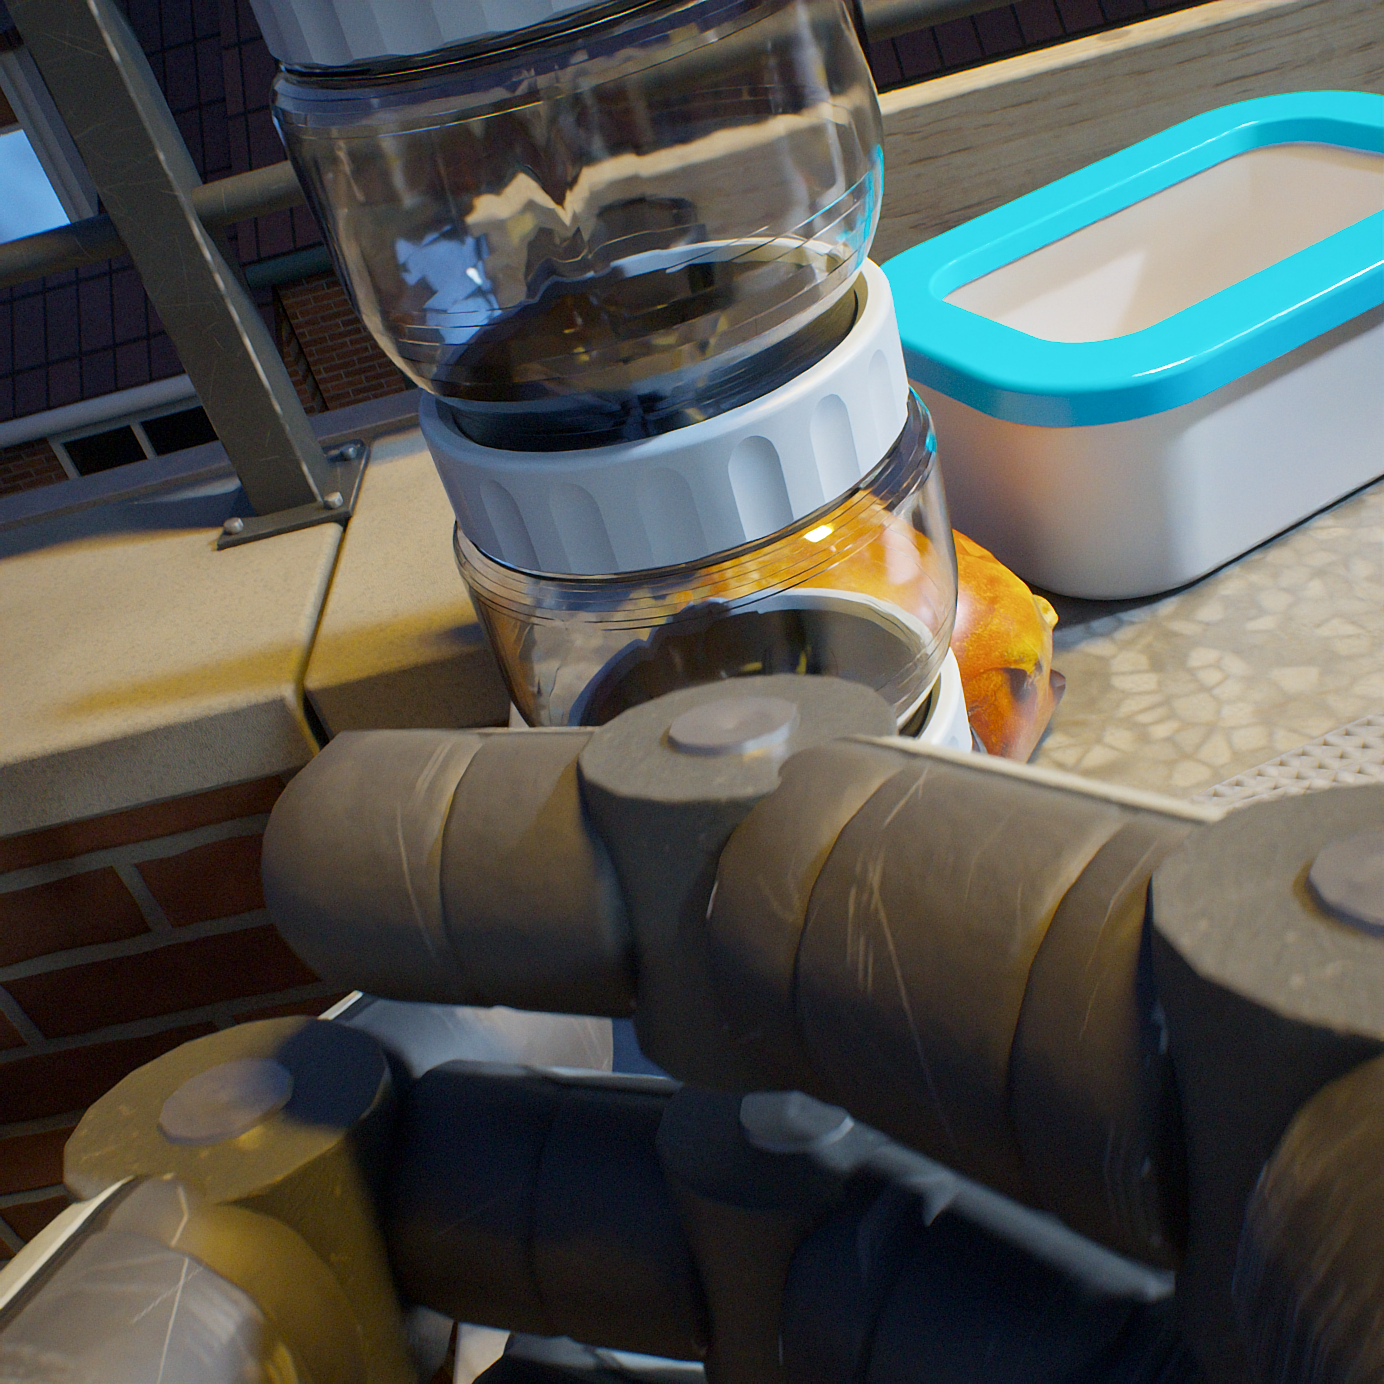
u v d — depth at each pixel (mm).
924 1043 57
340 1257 84
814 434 206
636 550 209
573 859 72
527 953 74
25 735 722
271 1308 78
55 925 811
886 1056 58
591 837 72
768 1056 66
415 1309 90
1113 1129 50
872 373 213
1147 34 528
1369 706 361
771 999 63
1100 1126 51
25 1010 849
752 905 64
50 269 765
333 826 78
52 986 839
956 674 264
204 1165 83
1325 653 380
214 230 770
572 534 210
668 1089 87
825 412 207
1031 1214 70
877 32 715
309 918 79
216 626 761
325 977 82
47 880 792
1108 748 372
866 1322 70
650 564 210
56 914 806
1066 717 386
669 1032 73
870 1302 70
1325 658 378
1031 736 363
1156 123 545
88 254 760
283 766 722
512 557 221
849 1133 79
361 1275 86
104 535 890
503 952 74
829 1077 62
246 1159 83
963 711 269
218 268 763
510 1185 84
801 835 64
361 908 77
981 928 55
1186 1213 51
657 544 208
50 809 731
